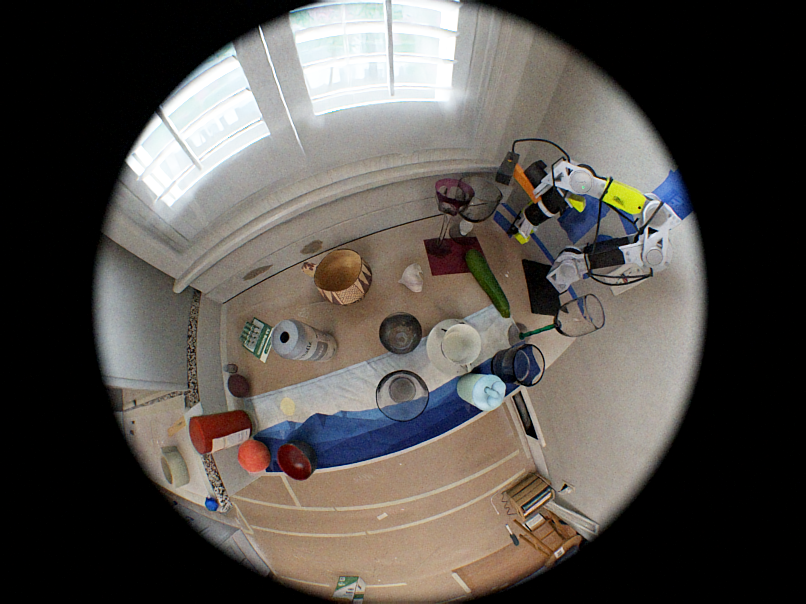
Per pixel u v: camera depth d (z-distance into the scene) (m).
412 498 0.699
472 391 0.242
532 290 0.395
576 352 0.435
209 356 0.298
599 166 0.175
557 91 0.132
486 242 0.468
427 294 0.406
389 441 0.282
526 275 0.415
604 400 0.299
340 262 0.371
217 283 0.337
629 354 0.220
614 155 0.123
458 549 0.435
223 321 0.383
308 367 0.343
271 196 0.249
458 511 0.625
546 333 0.358
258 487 0.627
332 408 0.308
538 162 0.211
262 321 0.382
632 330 0.212
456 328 0.321
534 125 0.253
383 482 0.757
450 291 0.408
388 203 0.405
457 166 0.326
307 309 0.396
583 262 0.235
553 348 0.341
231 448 0.222
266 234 0.318
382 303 0.399
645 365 0.163
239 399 0.299
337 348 0.360
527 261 0.431
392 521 0.610
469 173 0.385
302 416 0.297
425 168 0.313
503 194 0.506
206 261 0.243
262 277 0.425
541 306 0.376
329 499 0.674
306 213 0.330
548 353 0.338
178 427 0.143
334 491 0.708
